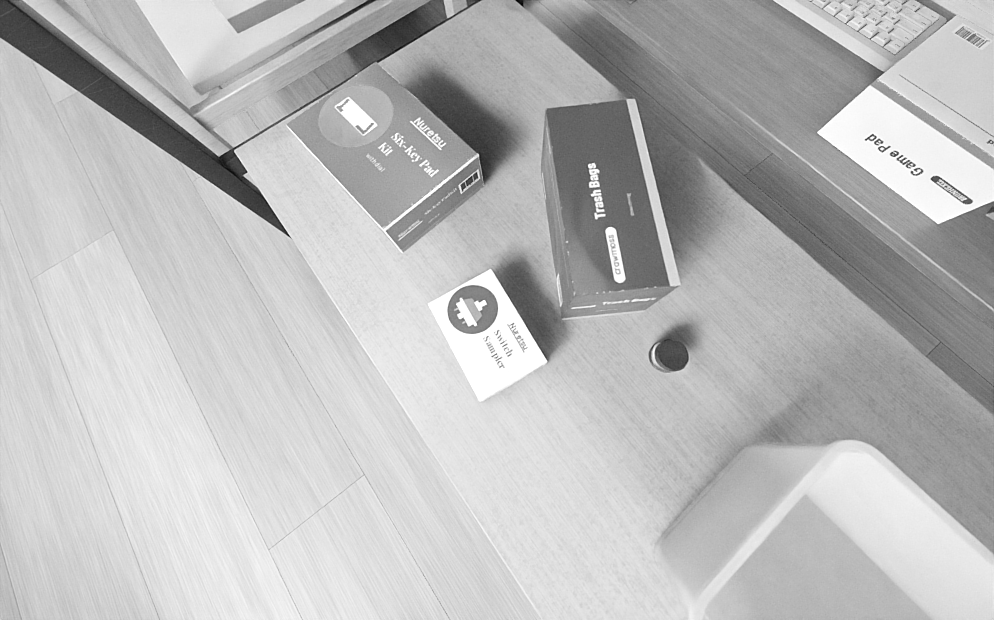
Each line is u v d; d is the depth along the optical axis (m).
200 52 0.523
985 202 0.344
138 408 0.622
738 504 0.328
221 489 0.578
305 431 0.597
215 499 0.574
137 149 0.782
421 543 0.543
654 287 0.292
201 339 0.652
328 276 0.412
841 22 0.453
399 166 0.379
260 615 0.526
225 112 0.533
